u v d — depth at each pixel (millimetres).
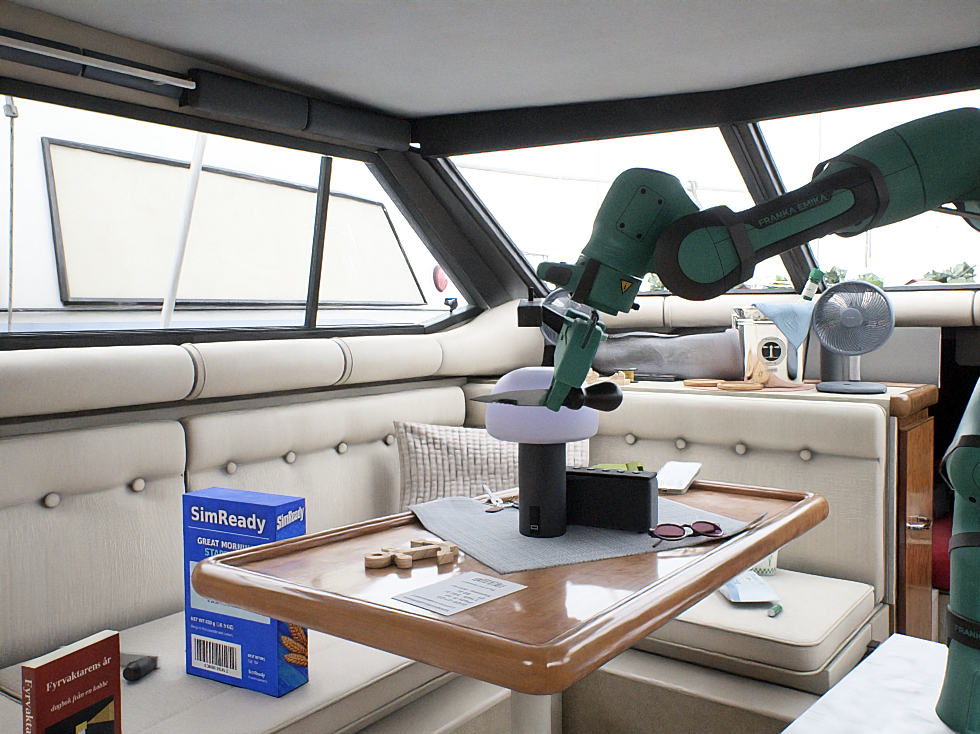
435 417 2585
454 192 2478
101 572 1762
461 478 2315
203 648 1515
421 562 1293
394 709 1665
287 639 1449
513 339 2798
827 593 1944
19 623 1638
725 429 2232
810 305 2305
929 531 2312
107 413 1854
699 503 1668
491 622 1041
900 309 2451
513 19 1627
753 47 1781
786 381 2348
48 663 1101
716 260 990
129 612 1818
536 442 1365
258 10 1605
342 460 2304
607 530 1462
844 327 2251
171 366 1858
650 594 1094
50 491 1698
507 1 1540
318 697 1448
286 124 2037
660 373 2698
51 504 1697
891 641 1417
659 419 2334
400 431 2346
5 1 1586
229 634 1482
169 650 1646
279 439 2109
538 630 1014
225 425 1996
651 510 1434
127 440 1807
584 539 1406
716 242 989
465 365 2653
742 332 2399
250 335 2144
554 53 1823
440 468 2314
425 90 2110
